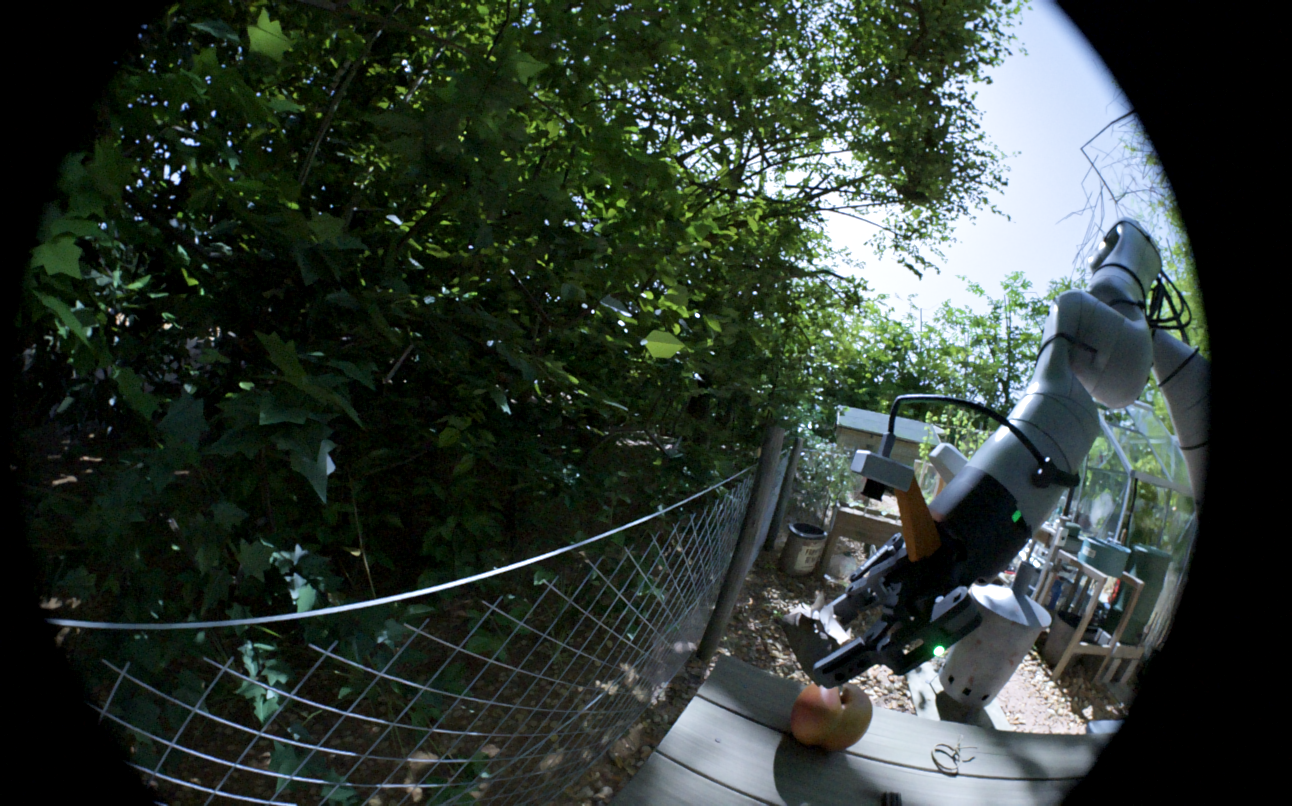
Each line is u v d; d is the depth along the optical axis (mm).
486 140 465
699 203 4291
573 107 987
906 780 116
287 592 458
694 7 600
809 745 203
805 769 173
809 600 1800
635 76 855
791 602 1786
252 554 247
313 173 859
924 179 2004
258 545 257
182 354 487
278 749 200
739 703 279
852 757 172
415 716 603
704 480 1526
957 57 638
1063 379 90
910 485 154
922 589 128
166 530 446
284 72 546
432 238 1885
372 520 1045
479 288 1515
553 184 613
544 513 2162
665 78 1726
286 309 485
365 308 425
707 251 4719
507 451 1278
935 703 694
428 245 693
